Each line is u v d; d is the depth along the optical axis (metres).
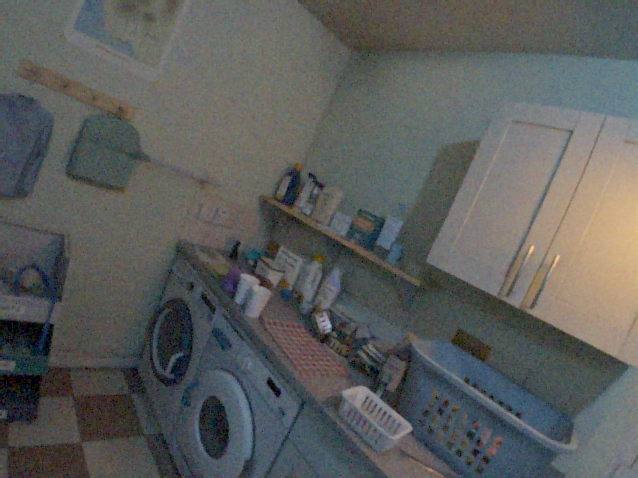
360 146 1.932
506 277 0.989
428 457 0.904
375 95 1.944
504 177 1.066
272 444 1.073
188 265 1.756
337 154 2.046
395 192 1.696
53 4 1.152
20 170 1.244
